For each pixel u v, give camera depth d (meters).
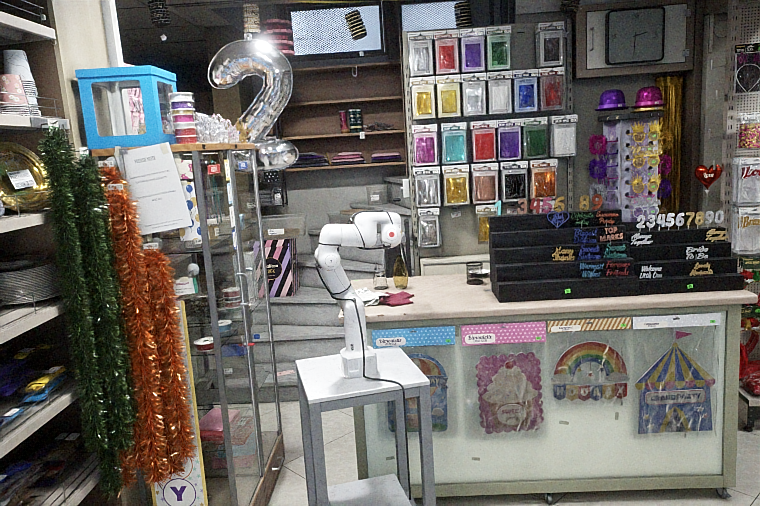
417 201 3.705
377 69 4.786
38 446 2.250
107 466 2.043
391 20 4.714
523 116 3.713
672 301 2.458
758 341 3.447
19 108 1.828
